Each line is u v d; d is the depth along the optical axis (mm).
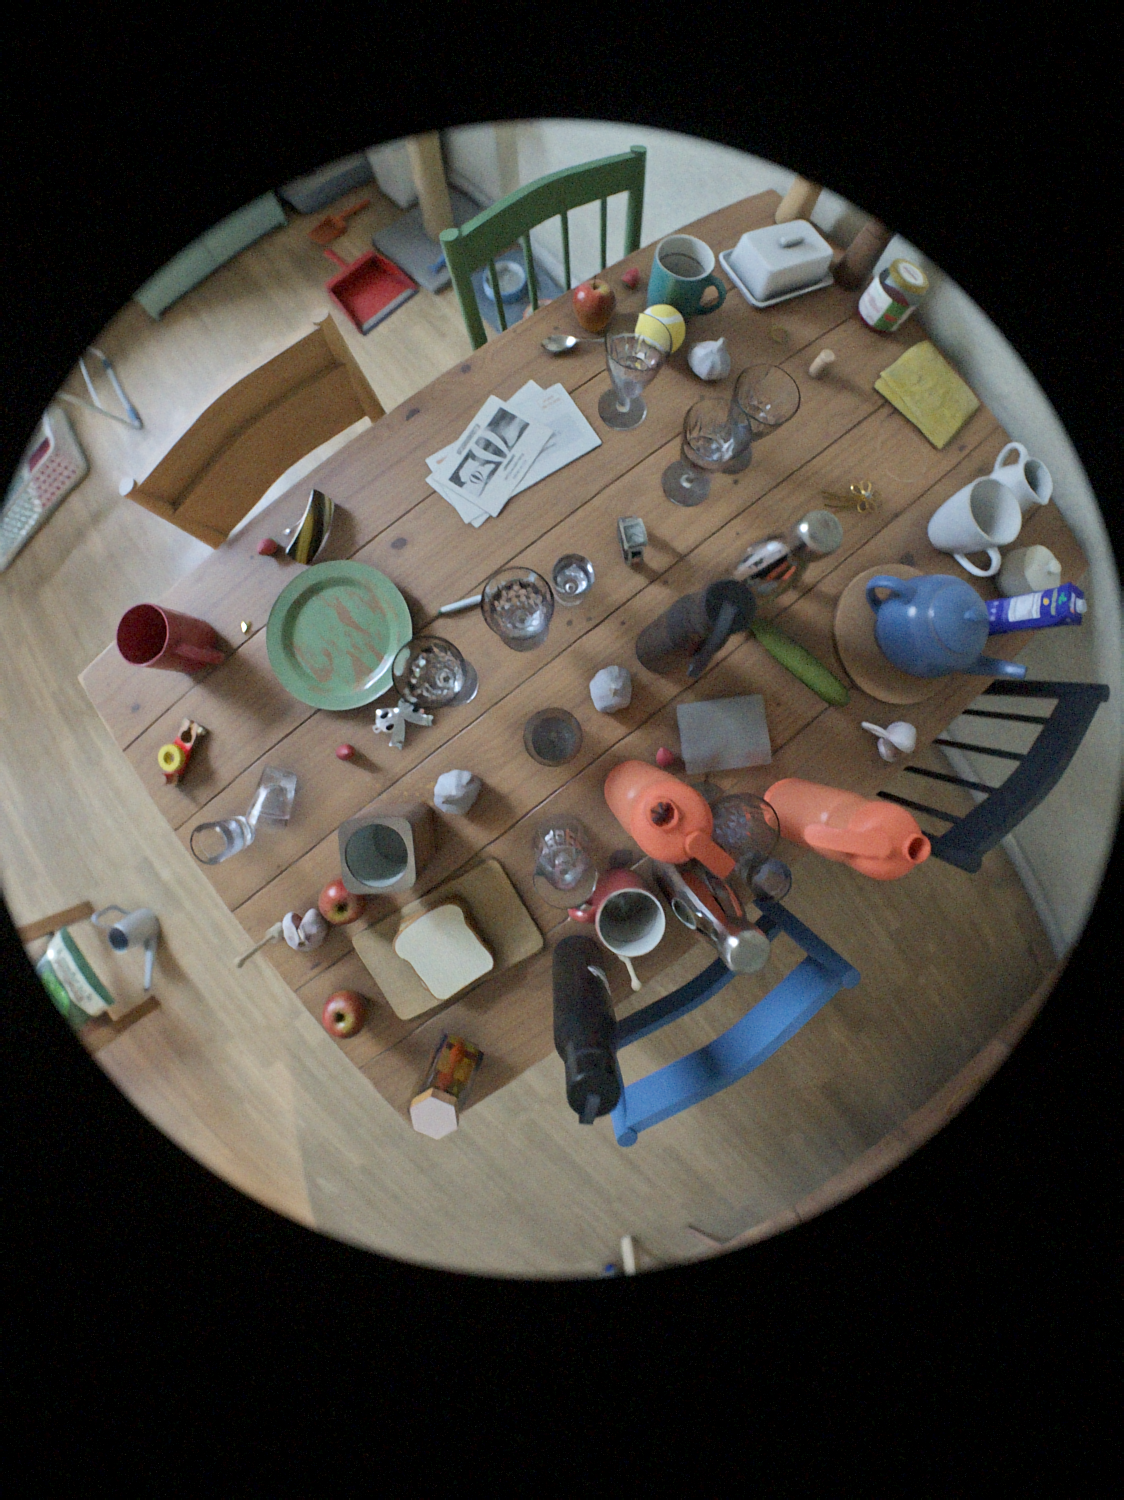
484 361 686
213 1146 1362
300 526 634
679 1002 728
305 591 657
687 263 639
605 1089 394
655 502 680
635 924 633
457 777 626
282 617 654
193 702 667
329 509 668
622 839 664
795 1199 1366
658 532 678
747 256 646
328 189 1403
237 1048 1378
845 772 669
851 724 671
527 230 674
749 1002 1393
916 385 678
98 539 1430
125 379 1450
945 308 641
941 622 546
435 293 1452
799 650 640
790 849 665
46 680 1413
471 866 662
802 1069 1386
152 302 1353
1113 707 794
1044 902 1342
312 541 657
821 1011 1392
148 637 629
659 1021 713
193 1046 1376
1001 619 618
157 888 1394
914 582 586
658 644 539
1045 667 925
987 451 687
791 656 641
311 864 660
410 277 1465
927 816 1414
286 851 661
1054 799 1105
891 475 684
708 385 687
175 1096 1368
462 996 658
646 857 664
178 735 652
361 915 618
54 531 1431
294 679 651
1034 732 1057
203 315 1459
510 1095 1379
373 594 662
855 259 635
